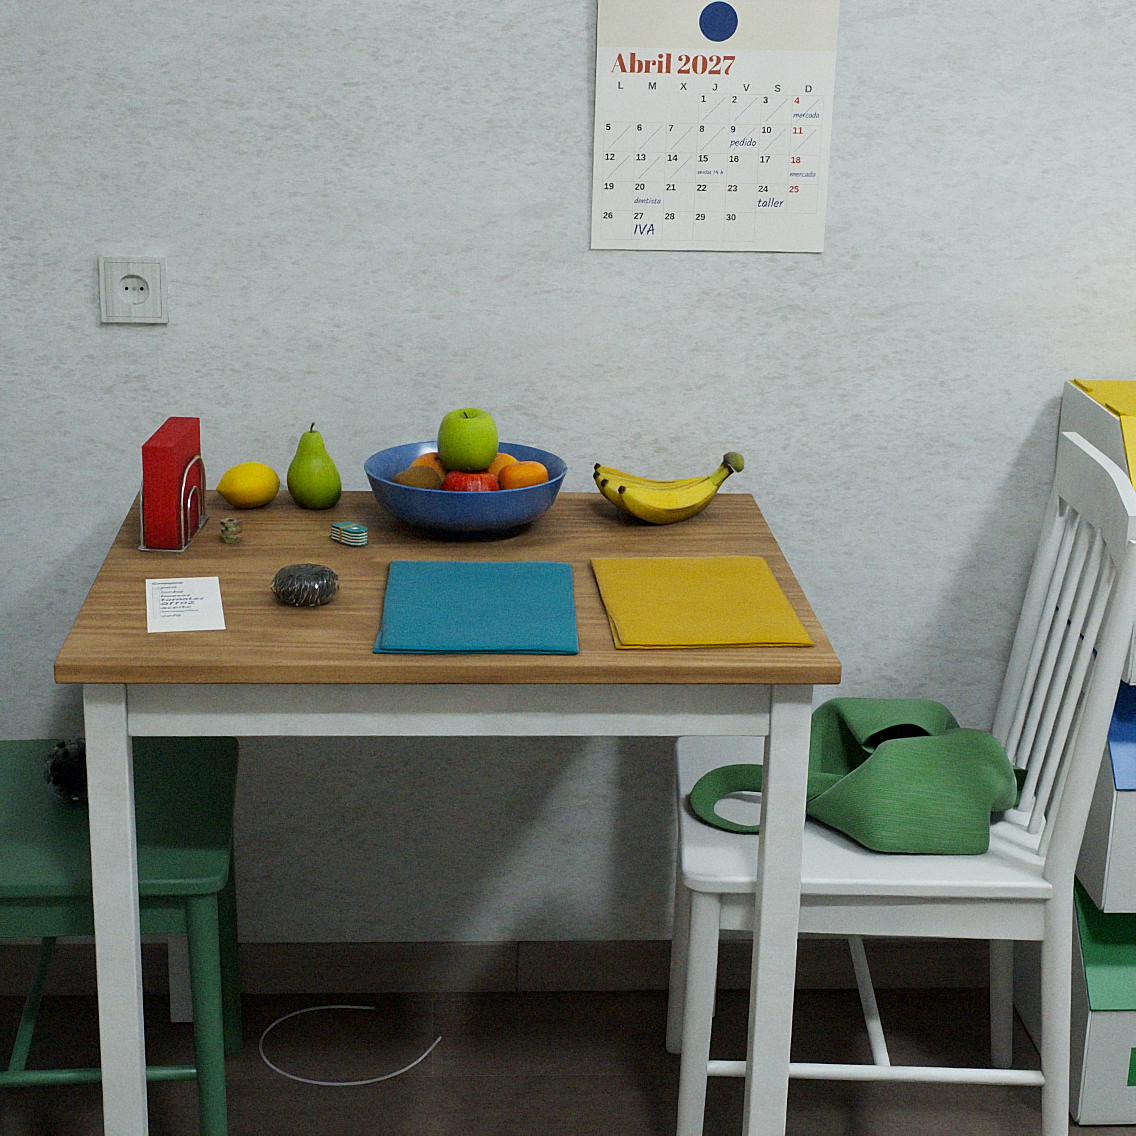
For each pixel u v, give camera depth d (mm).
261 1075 2781
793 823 2246
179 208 2657
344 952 2974
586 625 2262
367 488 2783
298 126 2635
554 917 2991
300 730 2192
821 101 2657
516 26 2614
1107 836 2587
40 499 2760
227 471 2639
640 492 2592
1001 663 2914
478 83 2633
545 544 2541
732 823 2481
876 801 2406
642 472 2799
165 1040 2859
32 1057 2810
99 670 2121
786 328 2752
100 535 2780
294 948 2967
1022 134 2693
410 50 2615
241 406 2739
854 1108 2740
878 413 2794
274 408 2742
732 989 3030
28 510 2764
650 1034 2906
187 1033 2878
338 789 2911
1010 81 2672
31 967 2951
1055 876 2347
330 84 2622
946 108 2677
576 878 2974
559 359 2746
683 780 2601
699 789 2532
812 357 2766
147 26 2587
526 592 2349
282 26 2597
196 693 2173
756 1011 2313
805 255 2724
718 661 2166
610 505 2711
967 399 2796
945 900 2367
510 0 2604
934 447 2813
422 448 2689
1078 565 2509
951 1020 2962
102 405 2727
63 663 2117
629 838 2960
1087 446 2521
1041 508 2849
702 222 2699
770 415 2786
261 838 2926
